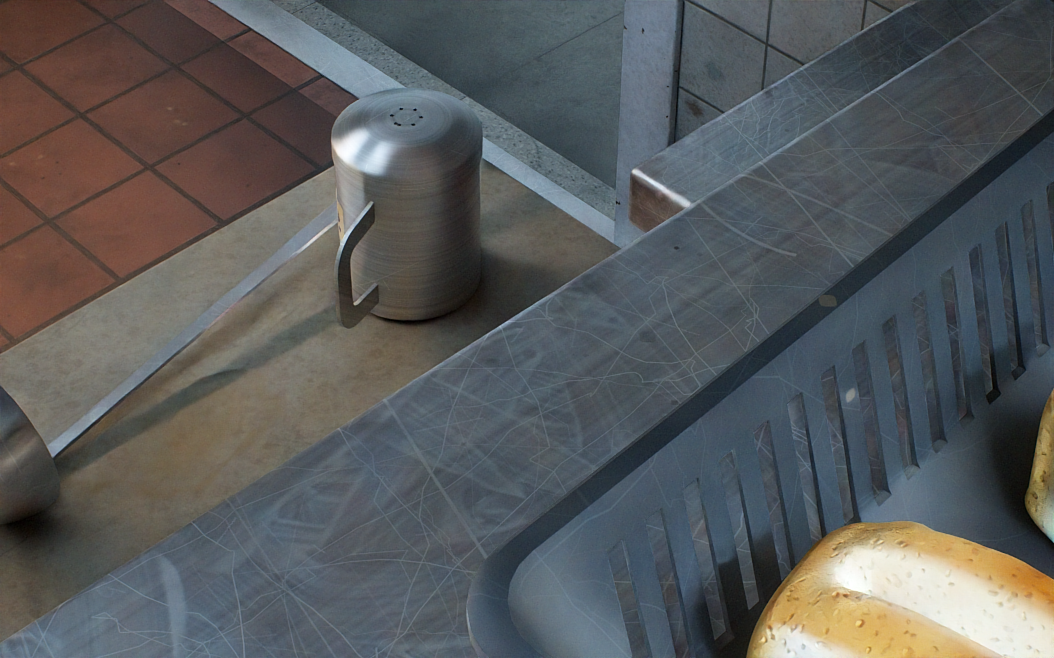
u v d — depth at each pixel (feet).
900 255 1.394
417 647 1.374
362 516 1.459
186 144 8.569
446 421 1.528
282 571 1.421
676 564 1.288
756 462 1.322
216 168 8.452
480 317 3.431
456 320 3.425
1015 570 1.184
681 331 1.602
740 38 6.621
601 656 1.257
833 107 3.868
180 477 3.160
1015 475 1.484
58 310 7.815
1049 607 1.162
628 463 1.250
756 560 1.347
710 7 6.655
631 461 1.252
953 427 1.480
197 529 1.447
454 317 3.431
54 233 8.146
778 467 1.340
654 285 1.641
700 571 1.425
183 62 8.998
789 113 3.852
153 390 3.297
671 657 1.307
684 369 1.571
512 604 1.174
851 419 1.386
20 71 8.952
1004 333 1.501
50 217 8.218
